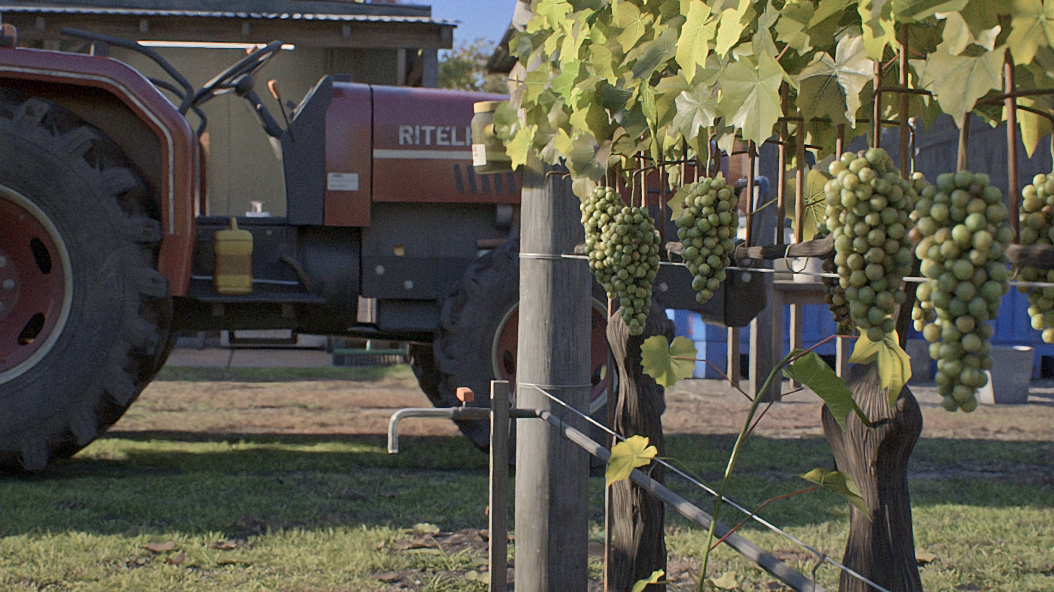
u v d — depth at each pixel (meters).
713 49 2.178
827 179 2.308
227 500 5.464
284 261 6.277
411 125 6.553
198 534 4.760
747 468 6.321
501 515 3.467
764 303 6.828
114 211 5.881
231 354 12.787
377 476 5.798
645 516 3.014
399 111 6.553
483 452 6.792
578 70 2.744
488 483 5.825
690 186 2.169
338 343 11.709
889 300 1.563
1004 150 14.554
